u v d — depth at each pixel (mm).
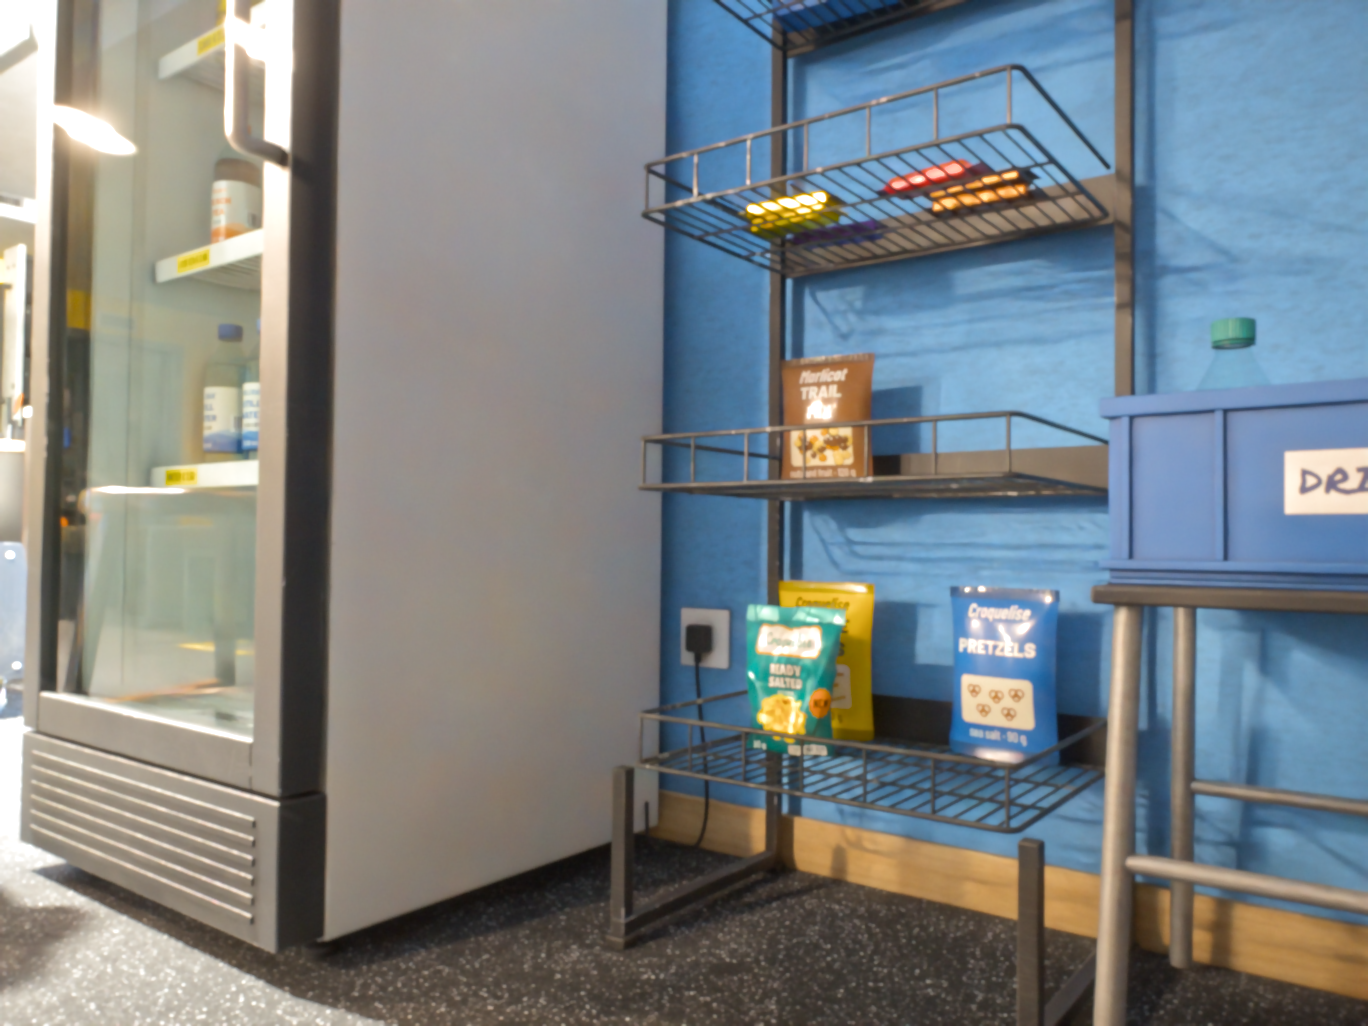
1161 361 1124
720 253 1482
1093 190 1137
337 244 1047
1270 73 1068
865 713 1230
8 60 4744
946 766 1258
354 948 1089
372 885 1073
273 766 993
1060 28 1199
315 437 1022
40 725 1309
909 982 1018
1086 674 1162
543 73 1286
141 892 1142
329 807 1033
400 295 1107
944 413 1272
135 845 1153
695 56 1518
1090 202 1138
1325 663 1025
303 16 1015
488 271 1210
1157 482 799
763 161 1442
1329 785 1020
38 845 1304
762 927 1160
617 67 1402
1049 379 1196
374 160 1081
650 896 1258
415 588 1121
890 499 1312
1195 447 783
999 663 1124
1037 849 836
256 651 1016
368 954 1074
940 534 1271
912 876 1266
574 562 1326
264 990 985
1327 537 727
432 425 1141
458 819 1167
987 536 1235
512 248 1241
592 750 1352
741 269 1459
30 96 5130
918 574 1287
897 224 1277
